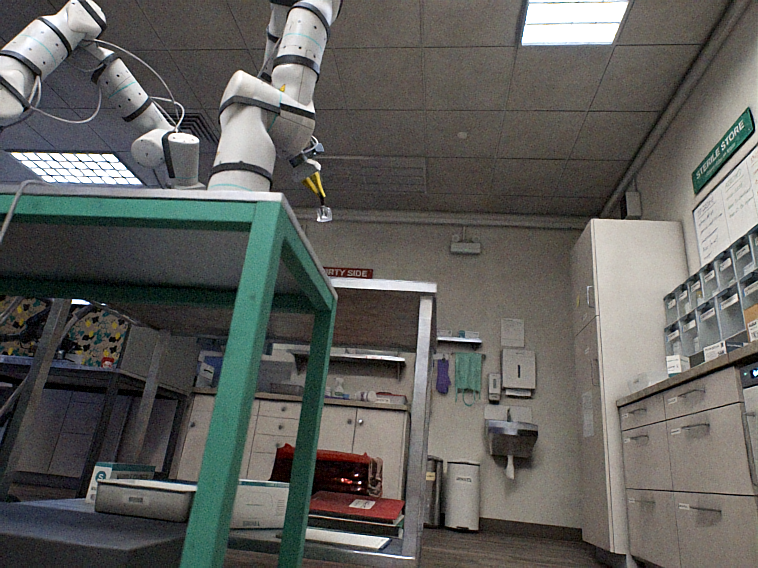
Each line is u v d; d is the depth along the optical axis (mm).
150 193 801
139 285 1241
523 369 4499
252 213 770
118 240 981
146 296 1225
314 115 1164
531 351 4551
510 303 4866
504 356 4560
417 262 5129
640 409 2513
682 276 3134
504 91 3602
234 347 690
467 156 4367
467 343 4766
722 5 2824
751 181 2515
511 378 4481
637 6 2879
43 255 1103
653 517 2359
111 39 3498
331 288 1140
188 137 1553
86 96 4102
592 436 3052
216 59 3580
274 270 756
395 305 1530
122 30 3413
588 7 2914
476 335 4662
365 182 4893
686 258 3173
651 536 2370
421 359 1352
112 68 1507
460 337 4665
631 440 2677
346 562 1190
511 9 2976
